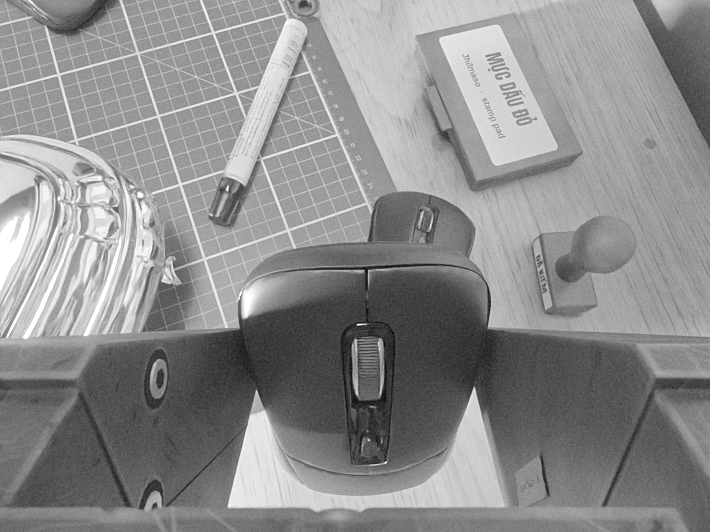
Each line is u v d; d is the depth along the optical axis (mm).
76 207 205
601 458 65
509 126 316
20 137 228
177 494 81
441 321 116
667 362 54
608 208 320
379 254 112
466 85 324
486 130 315
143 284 229
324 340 115
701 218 320
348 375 118
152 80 330
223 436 108
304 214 306
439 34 335
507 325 293
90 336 80
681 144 337
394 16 358
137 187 242
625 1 372
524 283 302
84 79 327
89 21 341
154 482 72
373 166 318
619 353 60
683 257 312
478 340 122
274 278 113
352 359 117
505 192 320
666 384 53
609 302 301
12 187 195
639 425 57
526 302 298
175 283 282
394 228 271
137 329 230
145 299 231
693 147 336
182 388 84
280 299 113
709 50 340
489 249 307
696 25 345
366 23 355
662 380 53
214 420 101
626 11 369
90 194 209
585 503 70
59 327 195
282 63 320
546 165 315
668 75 353
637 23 366
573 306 281
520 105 321
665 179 328
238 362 121
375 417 125
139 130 318
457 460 269
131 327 226
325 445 128
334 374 118
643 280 306
